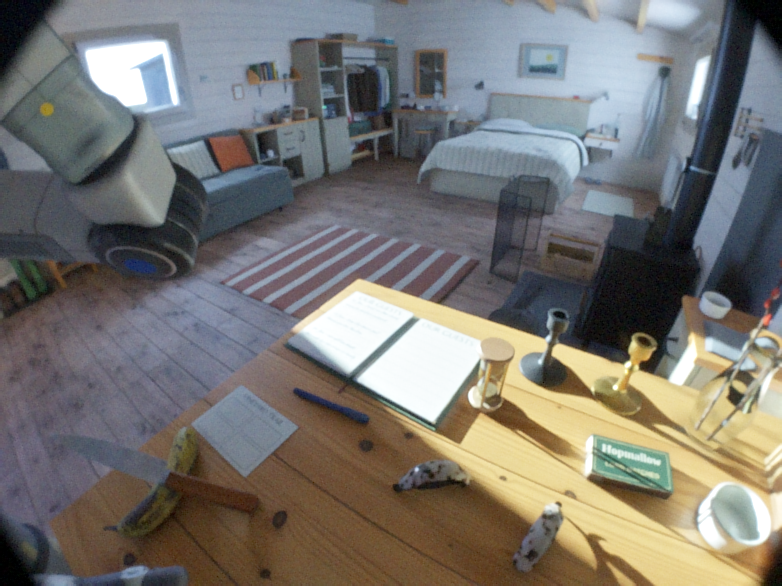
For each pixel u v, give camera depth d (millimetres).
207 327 1921
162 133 3011
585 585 307
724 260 1440
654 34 3185
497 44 4232
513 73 4338
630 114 3824
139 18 2378
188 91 3055
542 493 403
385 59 5090
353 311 716
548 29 3799
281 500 405
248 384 570
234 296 2188
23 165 2054
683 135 3091
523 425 491
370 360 611
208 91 3250
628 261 1285
